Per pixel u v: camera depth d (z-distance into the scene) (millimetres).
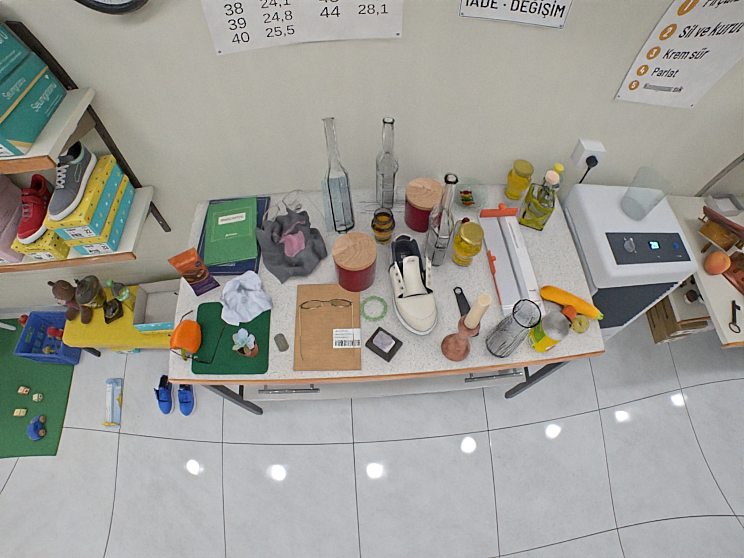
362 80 851
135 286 1610
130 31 636
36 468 1456
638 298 1135
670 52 728
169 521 1382
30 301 1743
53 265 959
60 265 963
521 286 1030
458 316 1002
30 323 1660
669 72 774
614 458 1501
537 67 807
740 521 1353
